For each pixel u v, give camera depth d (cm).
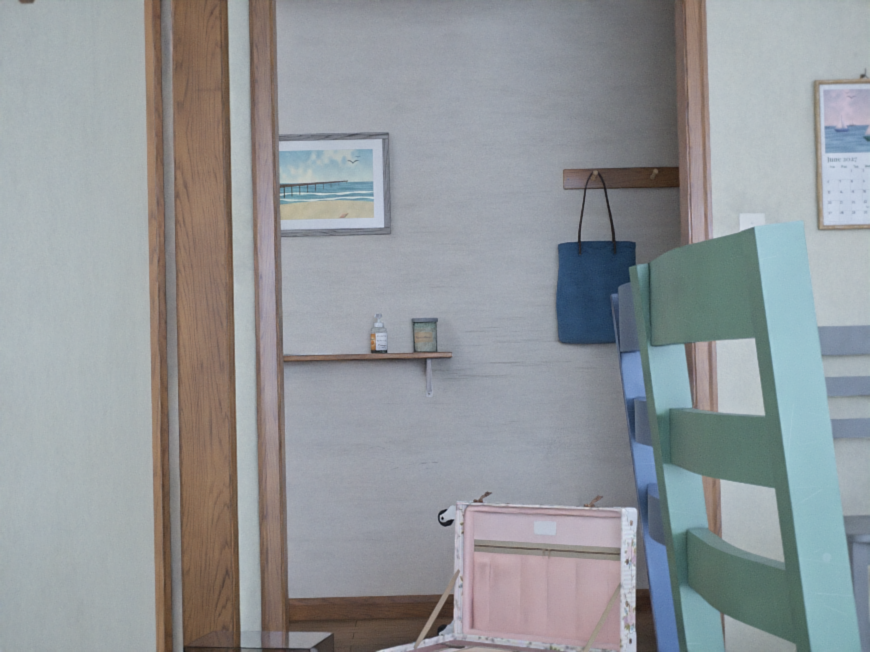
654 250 547.2
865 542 358.2
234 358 399.8
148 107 280.2
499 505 401.5
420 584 542.3
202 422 394.4
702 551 131.6
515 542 404.1
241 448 411.2
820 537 104.3
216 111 396.9
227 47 401.8
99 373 232.6
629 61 549.2
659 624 196.1
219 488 393.9
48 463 198.7
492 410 544.6
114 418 243.5
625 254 538.2
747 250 106.9
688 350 419.8
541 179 547.4
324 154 544.9
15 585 180.9
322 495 542.7
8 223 181.6
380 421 543.8
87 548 221.1
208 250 395.7
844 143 414.3
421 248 545.9
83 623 217.3
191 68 397.1
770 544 412.7
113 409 242.9
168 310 412.1
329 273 545.1
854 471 413.7
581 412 545.1
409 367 544.6
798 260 104.8
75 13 221.6
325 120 546.8
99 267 234.5
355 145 545.2
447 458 543.8
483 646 399.4
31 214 192.8
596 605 387.3
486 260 546.2
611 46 549.2
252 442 411.3
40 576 193.0
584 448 544.7
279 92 546.8
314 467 542.9
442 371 544.7
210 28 397.5
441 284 545.6
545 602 397.0
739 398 413.8
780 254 104.7
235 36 414.6
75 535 213.5
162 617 277.4
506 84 548.2
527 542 401.8
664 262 130.3
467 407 544.5
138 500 263.0
